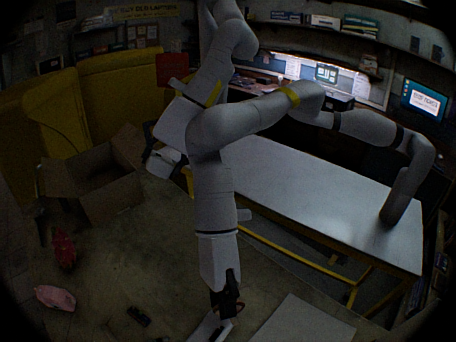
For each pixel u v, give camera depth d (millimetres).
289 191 804
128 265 529
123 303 432
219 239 346
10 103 822
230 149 1044
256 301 465
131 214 689
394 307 1062
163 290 480
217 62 432
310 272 1451
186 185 1819
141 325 391
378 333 337
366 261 566
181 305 450
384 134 506
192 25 3388
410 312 843
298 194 791
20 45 2909
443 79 1313
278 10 2390
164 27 3192
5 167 1176
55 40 2055
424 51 1362
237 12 456
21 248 1335
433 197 1326
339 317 404
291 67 2658
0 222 1498
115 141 816
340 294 1263
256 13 2632
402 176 562
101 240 586
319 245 1654
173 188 810
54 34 1998
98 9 2278
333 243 625
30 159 1173
